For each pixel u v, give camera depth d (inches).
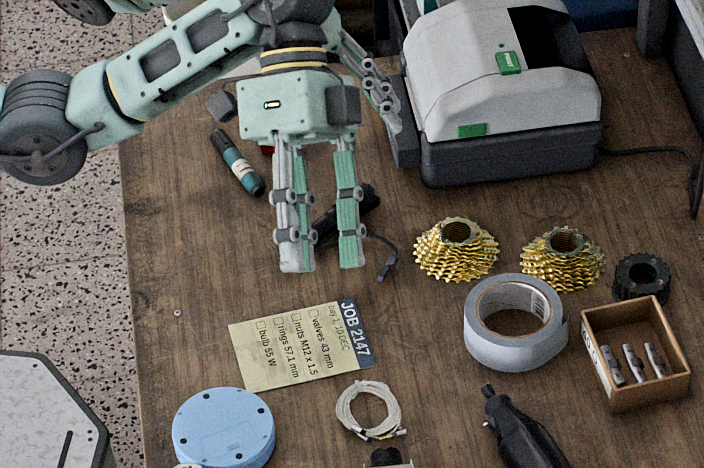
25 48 144.75
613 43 88.75
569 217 80.11
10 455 101.86
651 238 78.93
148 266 79.12
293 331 75.88
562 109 78.56
